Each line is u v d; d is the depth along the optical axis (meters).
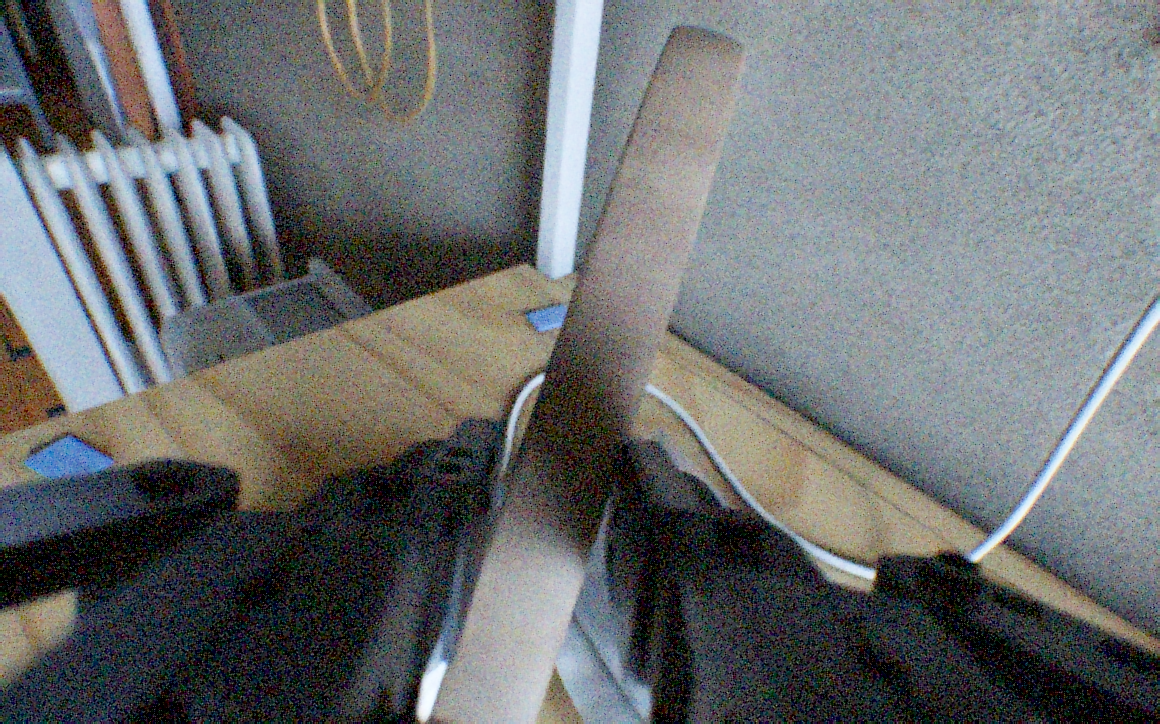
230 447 0.324
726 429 0.378
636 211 0.103
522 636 0.089
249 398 0.356
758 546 0.056
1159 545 0.292
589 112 0.442
